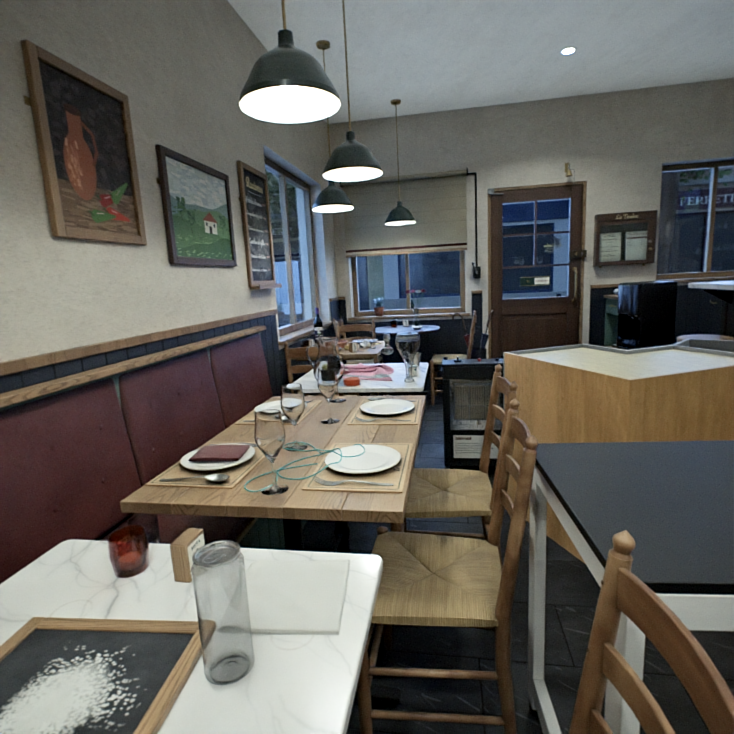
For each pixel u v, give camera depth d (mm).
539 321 5039
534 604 1300
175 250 2147
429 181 4939
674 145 4525
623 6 3055
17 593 835
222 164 2667
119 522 1643
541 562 1275
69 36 1596
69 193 1566
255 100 1500
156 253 2048
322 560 885
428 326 4930
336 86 4069
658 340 3855
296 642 686
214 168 2574
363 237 5147
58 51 1549
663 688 1443
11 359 1362
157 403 1921
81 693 605
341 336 5419
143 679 624
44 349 1474
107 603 795
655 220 4597
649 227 4617
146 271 1978
